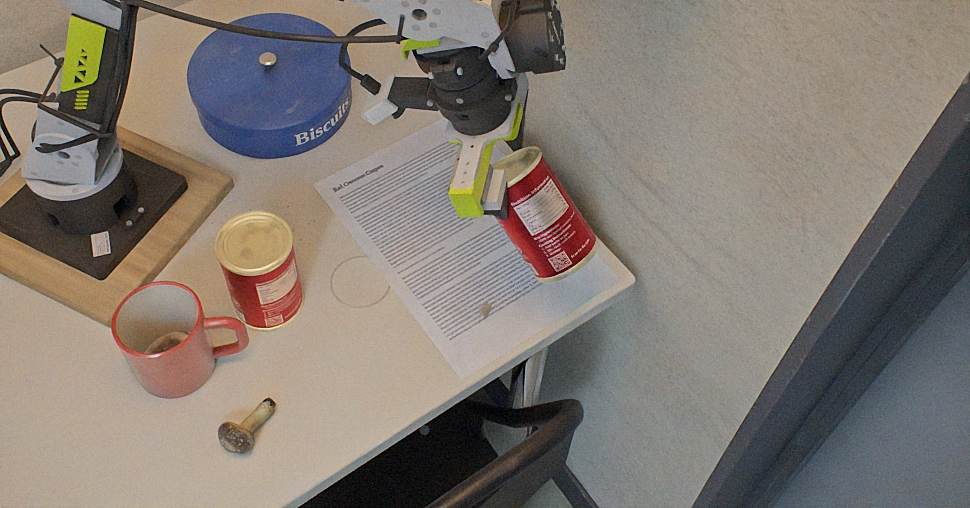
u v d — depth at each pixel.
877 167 0.738
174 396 0.958
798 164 0.806
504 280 1.050
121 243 1.033
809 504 1.346
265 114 1.111
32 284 1.023
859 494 1.238
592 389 1.380
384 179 1.130
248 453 0.934
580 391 1.421
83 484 0.917
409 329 1.014
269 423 0.952
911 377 1.057
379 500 1.197
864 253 0.791
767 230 0.880
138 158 1.101
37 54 1.258
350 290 1.041
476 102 0.822
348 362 0.991
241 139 1.121
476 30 0.745
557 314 1.026
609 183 1.074
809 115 0.770
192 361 0.926
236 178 1.128
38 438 0.943
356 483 1.209
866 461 1.193
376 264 1.060
